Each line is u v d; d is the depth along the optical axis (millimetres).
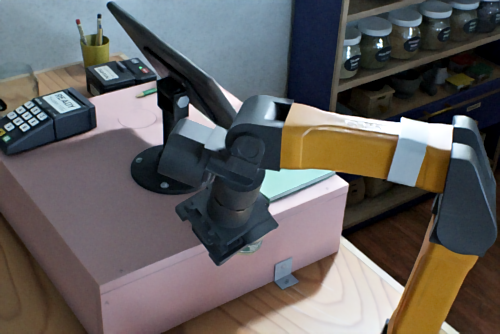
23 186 1263
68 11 2084
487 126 3169
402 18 2618
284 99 892
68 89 1426
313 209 1297
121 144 1379
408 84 2848
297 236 1308
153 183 1275
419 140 828
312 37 2499
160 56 1204
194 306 1236
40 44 2084
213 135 910
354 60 2499
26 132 1329
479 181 808
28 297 1270
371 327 1258
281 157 861
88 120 1391
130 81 1749
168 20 2287
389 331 1004
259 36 2529
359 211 3001
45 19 2057
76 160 1331
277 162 866
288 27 2586
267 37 2552
